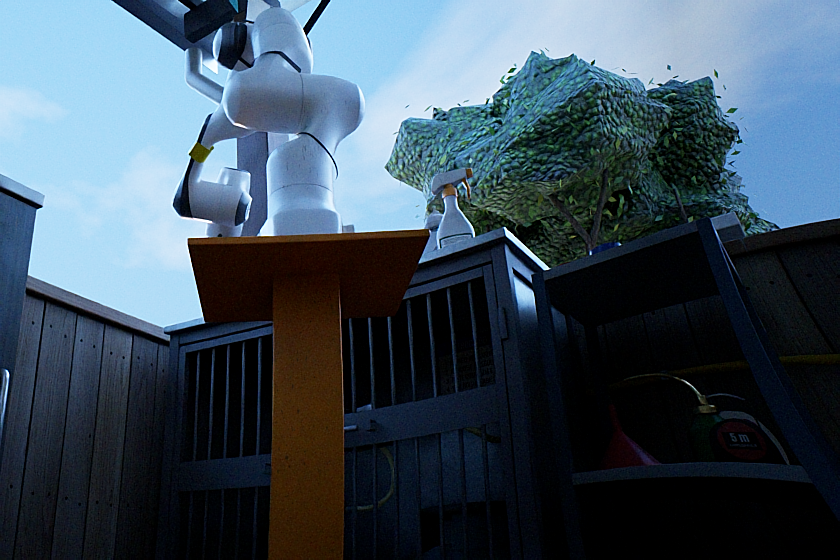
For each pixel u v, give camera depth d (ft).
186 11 11.502
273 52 4.546
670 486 3.346
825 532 3.531
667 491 3.556
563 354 4.590
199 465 5.200
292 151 4.036
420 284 4.597
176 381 5.772
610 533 3.993
